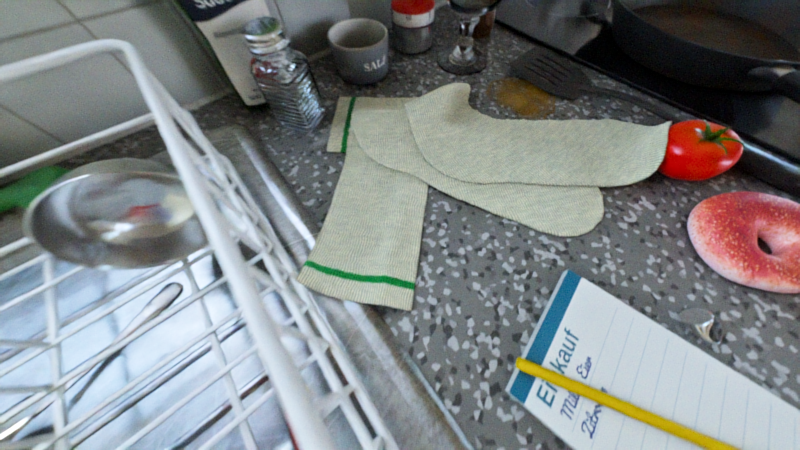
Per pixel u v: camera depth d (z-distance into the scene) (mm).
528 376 166
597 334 178
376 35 340
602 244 220
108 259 172
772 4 366
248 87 283
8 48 215
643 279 204
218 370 180
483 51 376
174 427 165
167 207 199
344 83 342
